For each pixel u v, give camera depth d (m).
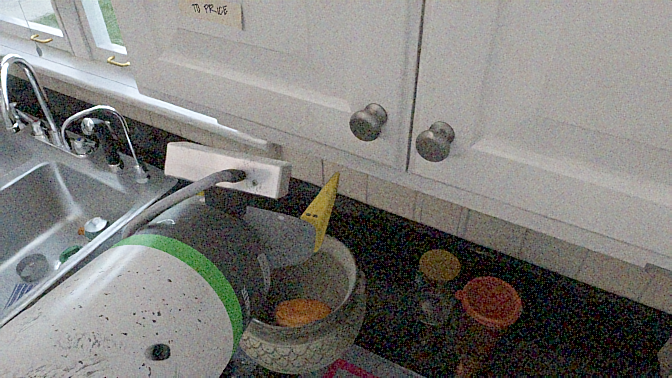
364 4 0.377
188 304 0.251
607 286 0.802
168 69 0.548
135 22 0.530
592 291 0.811
